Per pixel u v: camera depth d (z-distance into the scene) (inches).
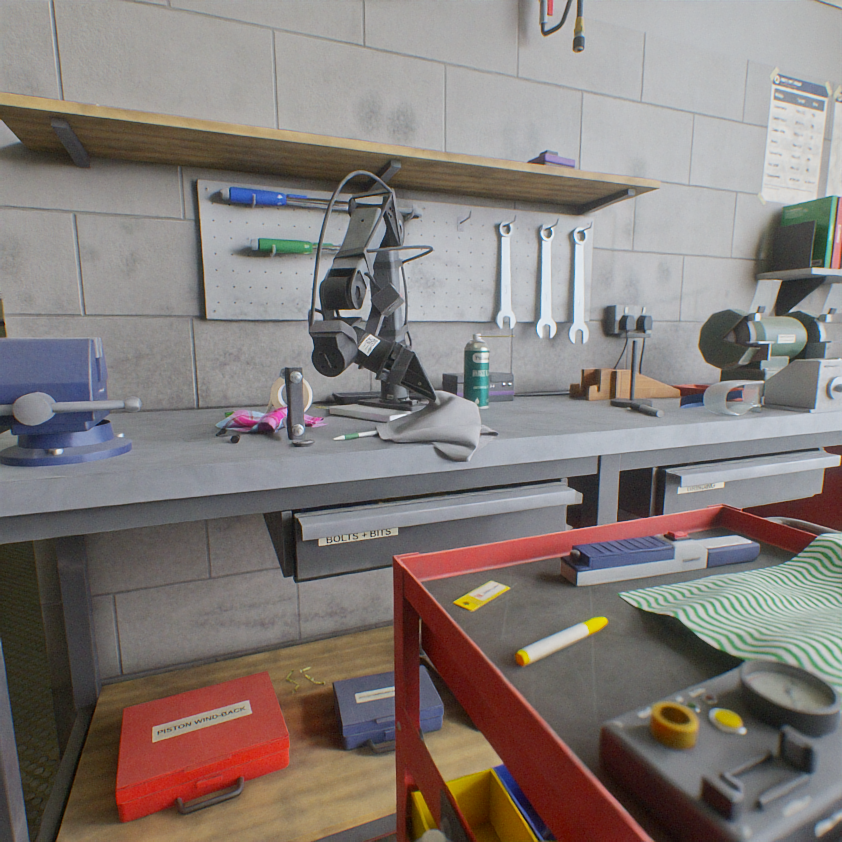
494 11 57.67
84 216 46.88
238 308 51.88
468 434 33.77
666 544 24.19
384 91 54.68
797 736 11.73
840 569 23.51
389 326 44.99
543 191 58.05
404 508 33.79
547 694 16.09
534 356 65.92
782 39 73.01
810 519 70.61
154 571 53.34
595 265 67.25
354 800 38.91
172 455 31.35
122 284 48.69
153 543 52.92
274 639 58.99
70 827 36.87
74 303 47.55
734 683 14.59
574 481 52.24
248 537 56.28
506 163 50.20
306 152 45.60
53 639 50.91
